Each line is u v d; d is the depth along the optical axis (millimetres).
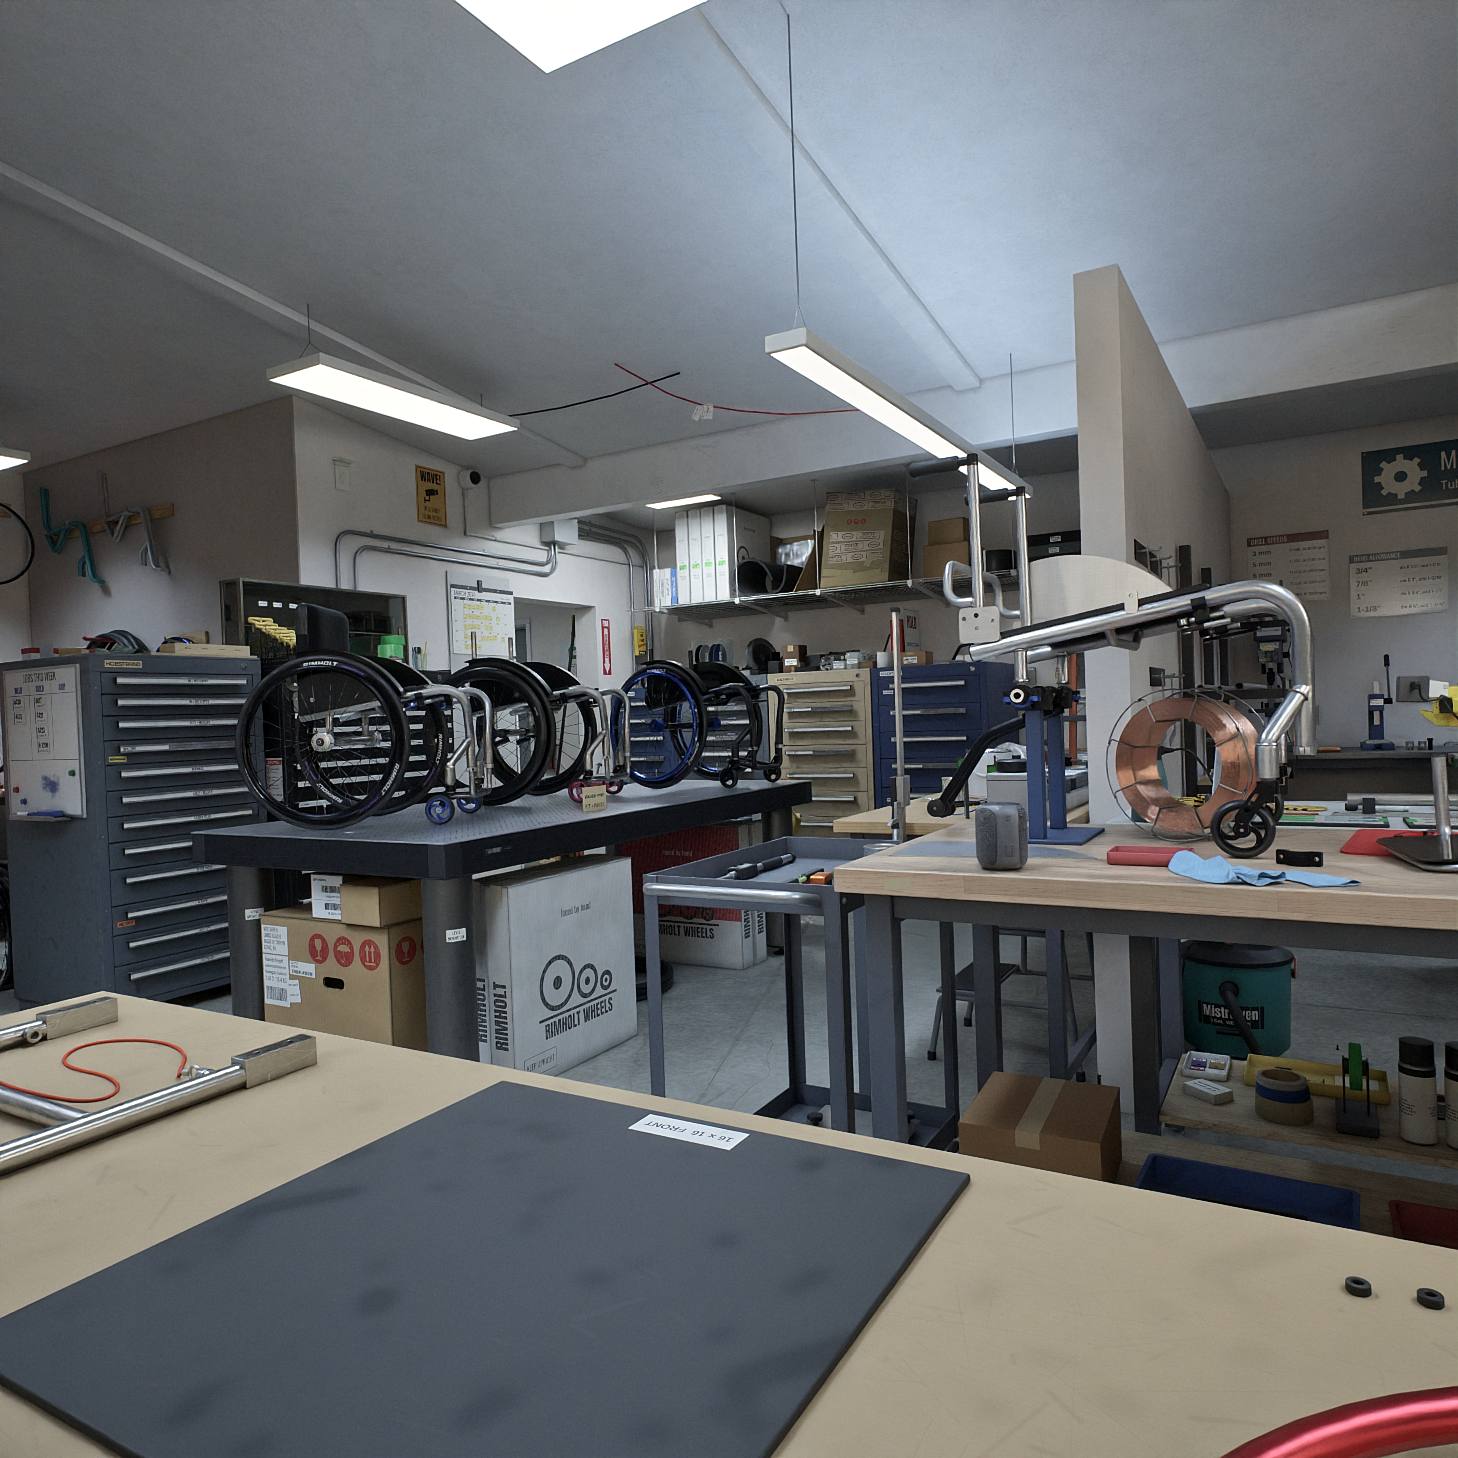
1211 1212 633
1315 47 2838
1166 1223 622
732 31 2828
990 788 2814
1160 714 2005
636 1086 3264
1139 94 3033
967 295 4198
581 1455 436
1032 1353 503
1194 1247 594
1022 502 2301
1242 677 6167
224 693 4575
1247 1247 592
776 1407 461
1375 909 1405
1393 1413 410
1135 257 3892
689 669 4765
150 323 4620
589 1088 885
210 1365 508
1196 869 1602
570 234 3830
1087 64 2919
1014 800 2782
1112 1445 439
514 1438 448
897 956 1831
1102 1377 483
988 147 3283
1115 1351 502
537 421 5647
